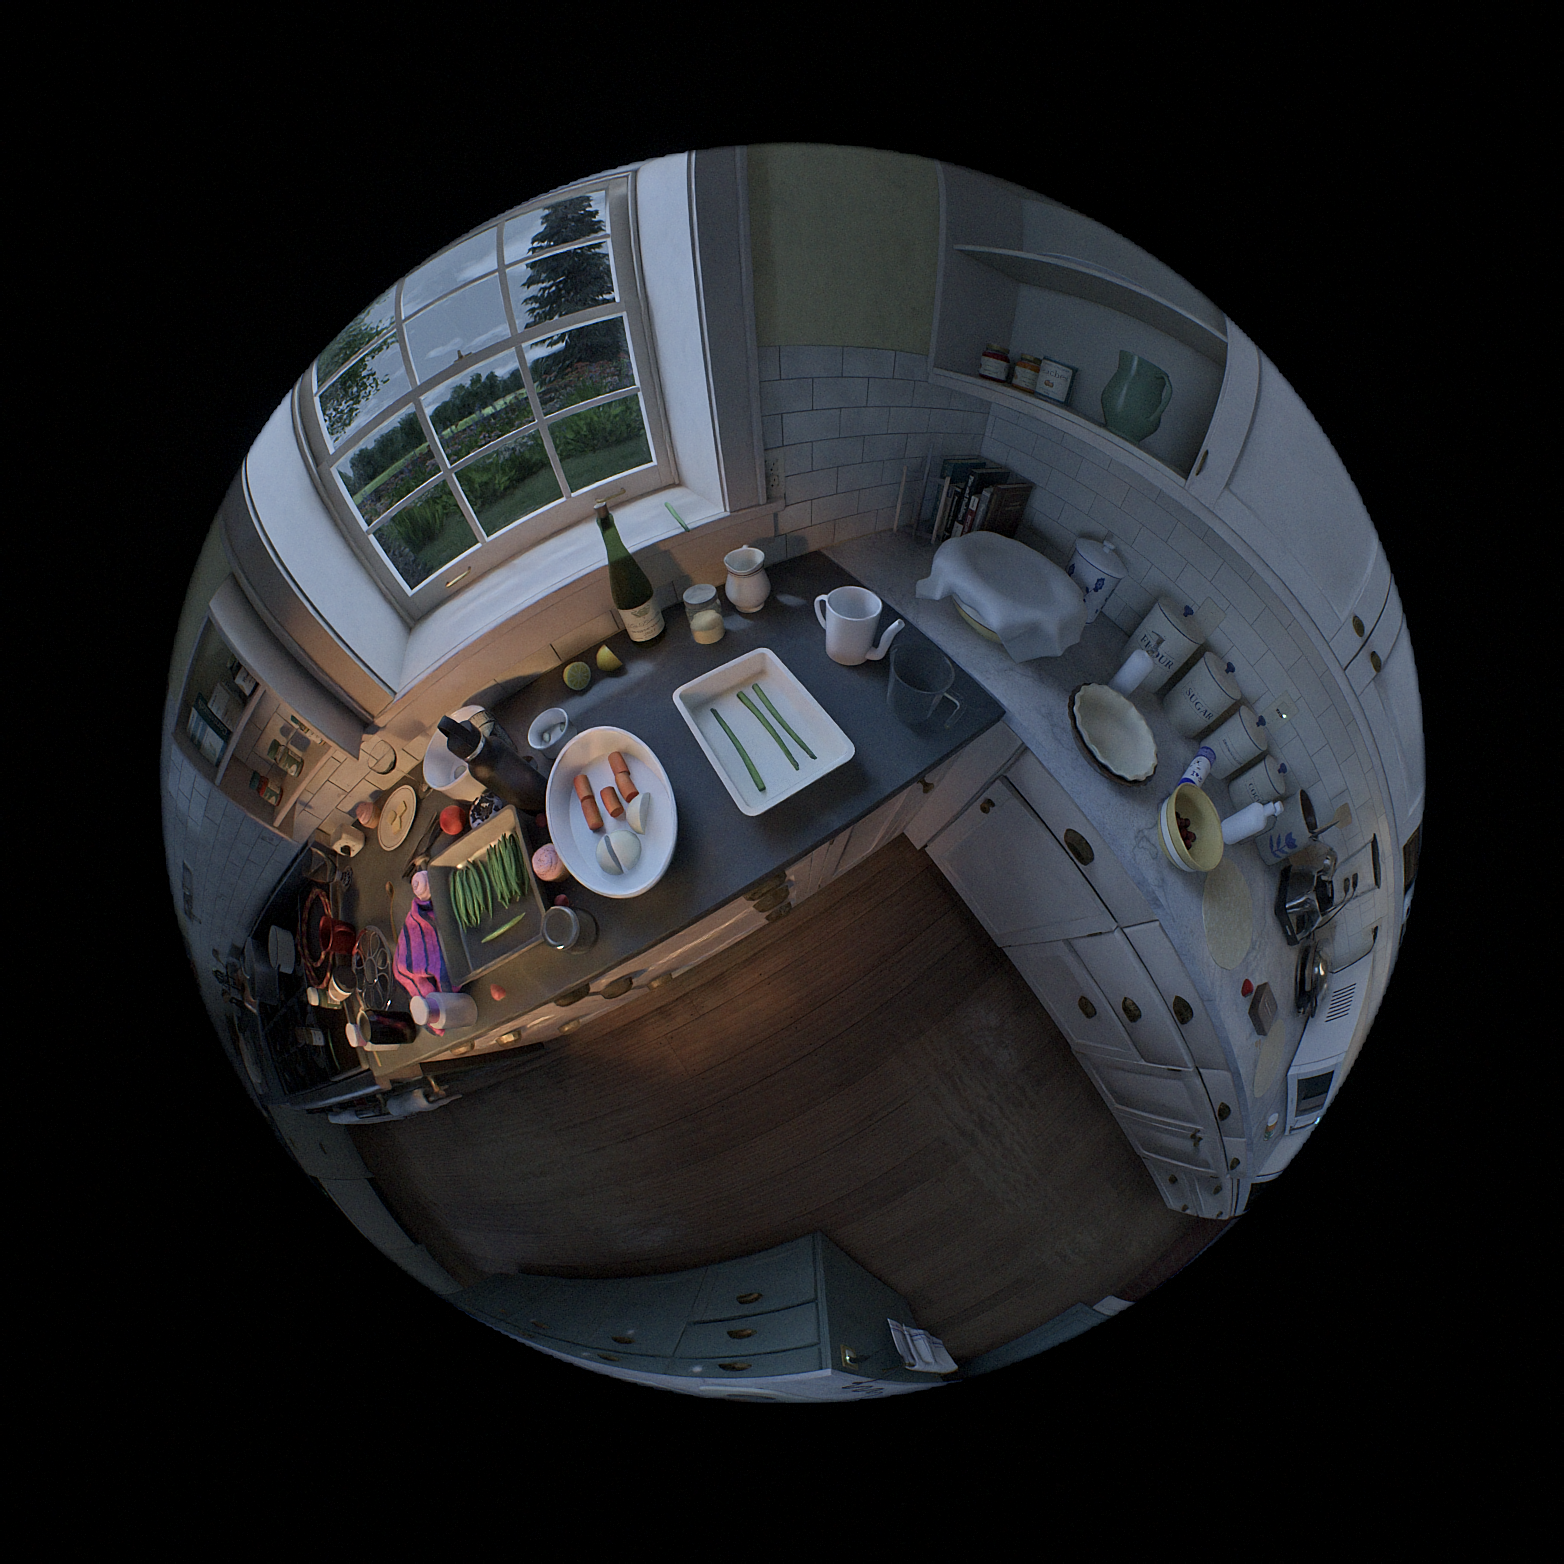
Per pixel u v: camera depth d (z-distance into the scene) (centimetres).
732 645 74.2
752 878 53.3
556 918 43.0
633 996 106.3
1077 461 61.4
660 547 65.3
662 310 34.1
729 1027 117.3
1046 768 66.9
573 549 65.9
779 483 68.9
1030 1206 68.2
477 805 55.3
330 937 38.6
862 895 139.2
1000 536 69.9
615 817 57.0
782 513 76.7
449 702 60.1
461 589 65.0
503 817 53.5
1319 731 30.1
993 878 102.7
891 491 85.6
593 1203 75.1
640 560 65.1
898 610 79.3
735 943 131.8
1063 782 61.3
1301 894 32.2
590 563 62.1
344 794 51.2
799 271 27.2
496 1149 80.1
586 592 64.6
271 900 35.0
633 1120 97.8
